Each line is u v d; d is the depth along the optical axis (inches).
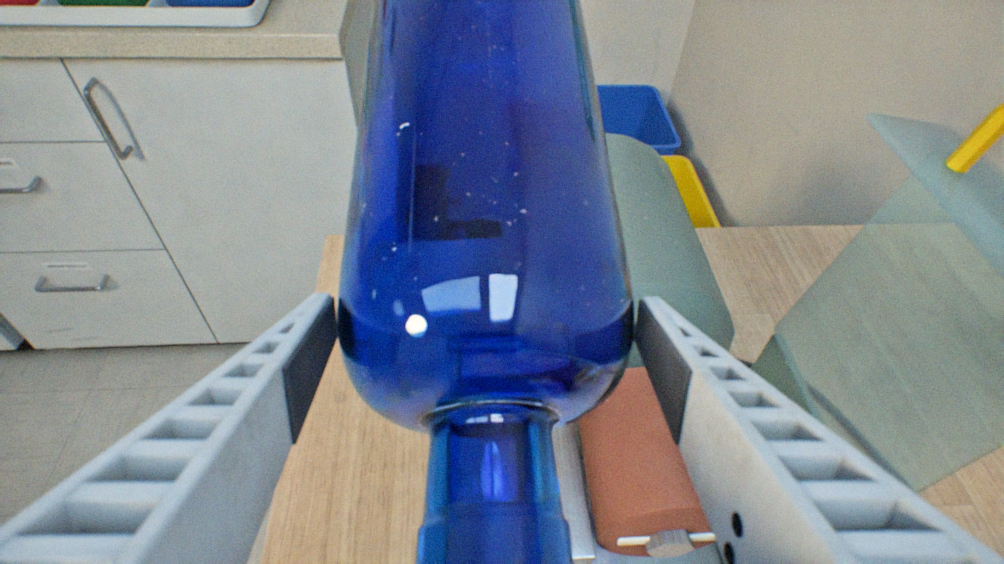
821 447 3.41
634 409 11.91
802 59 37.71
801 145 38.03
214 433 3.37
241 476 3.54
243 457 3.56
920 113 28.19
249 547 3.68
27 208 43.54
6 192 40.47
